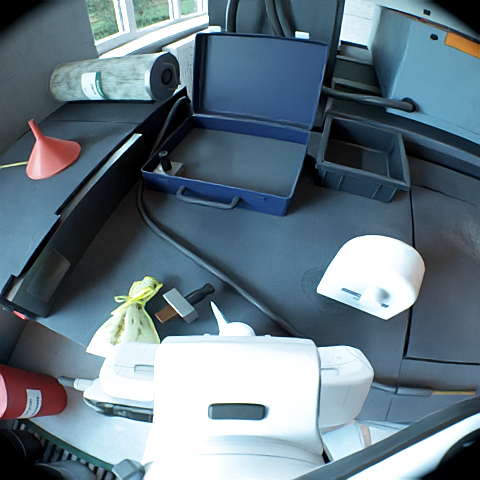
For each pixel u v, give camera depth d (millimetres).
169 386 98
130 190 621
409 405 342
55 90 622
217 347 104
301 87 597
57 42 735
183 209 585
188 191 579
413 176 655
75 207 462
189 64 1566
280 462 77
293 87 603
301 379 98
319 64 540
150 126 643
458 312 429
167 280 492
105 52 1202
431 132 751
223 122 686
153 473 74
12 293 359
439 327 415
